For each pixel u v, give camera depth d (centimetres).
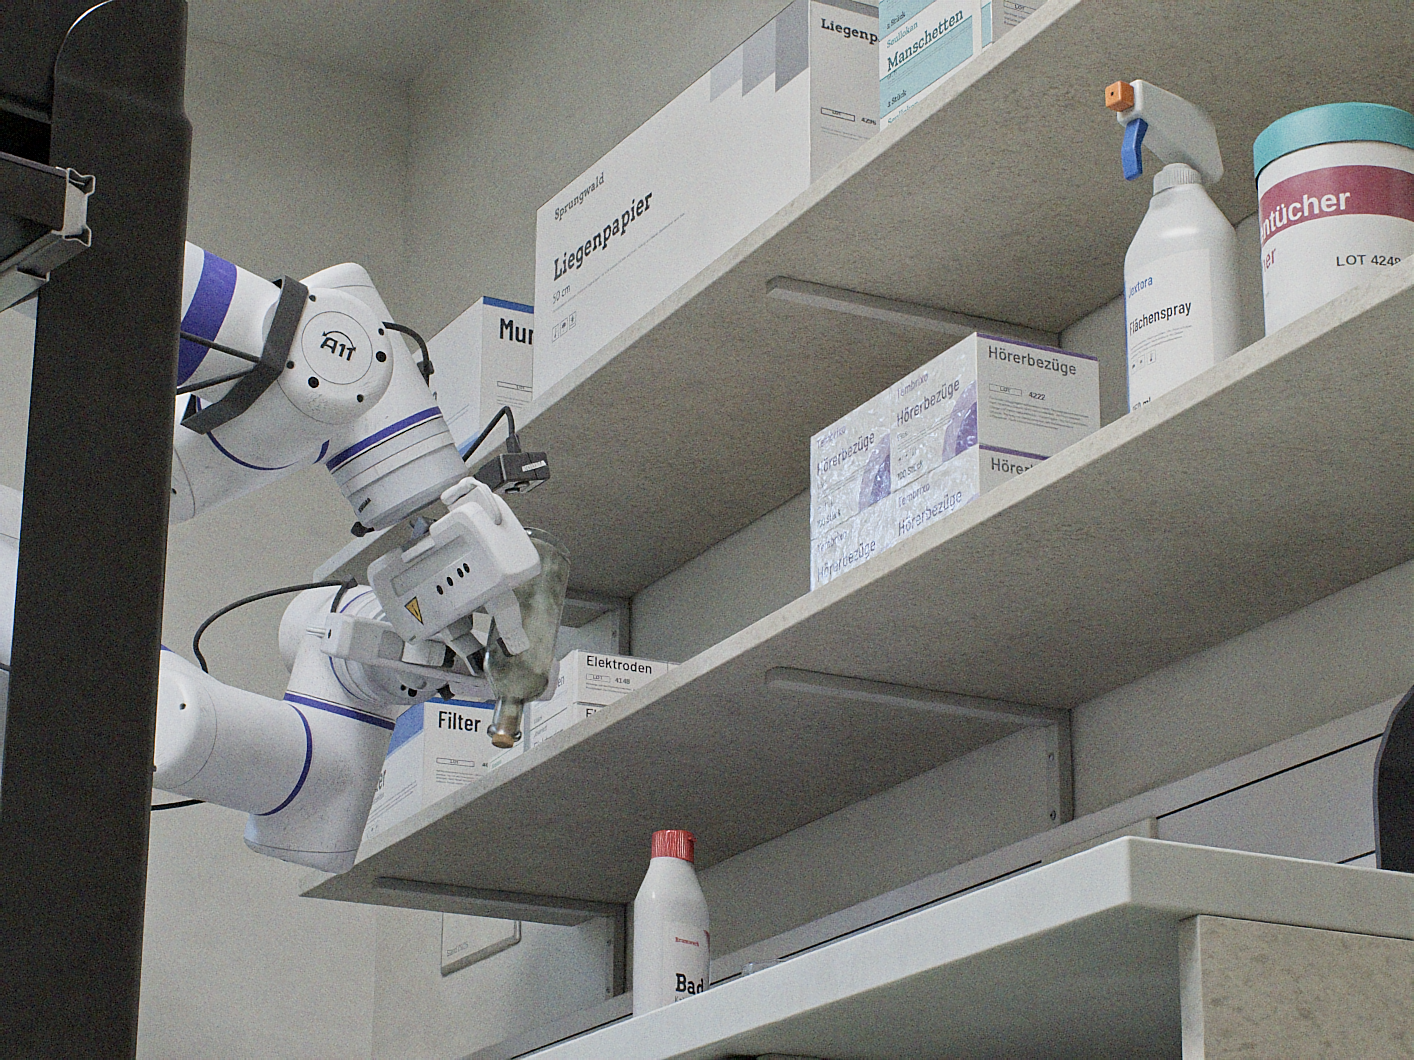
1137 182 260.2
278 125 443.4
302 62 447.8
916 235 270.2
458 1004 389.6
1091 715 276.5
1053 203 264.1
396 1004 407.3
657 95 377.5
